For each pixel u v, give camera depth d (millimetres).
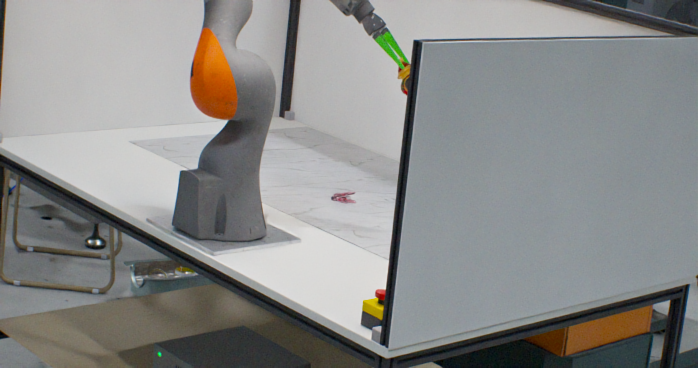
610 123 3702
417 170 3218
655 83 3808
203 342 4484
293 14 5367
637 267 3945
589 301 3815
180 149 4780
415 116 3177
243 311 5170
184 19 5050
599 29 4388
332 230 4123
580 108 3595
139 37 4931
